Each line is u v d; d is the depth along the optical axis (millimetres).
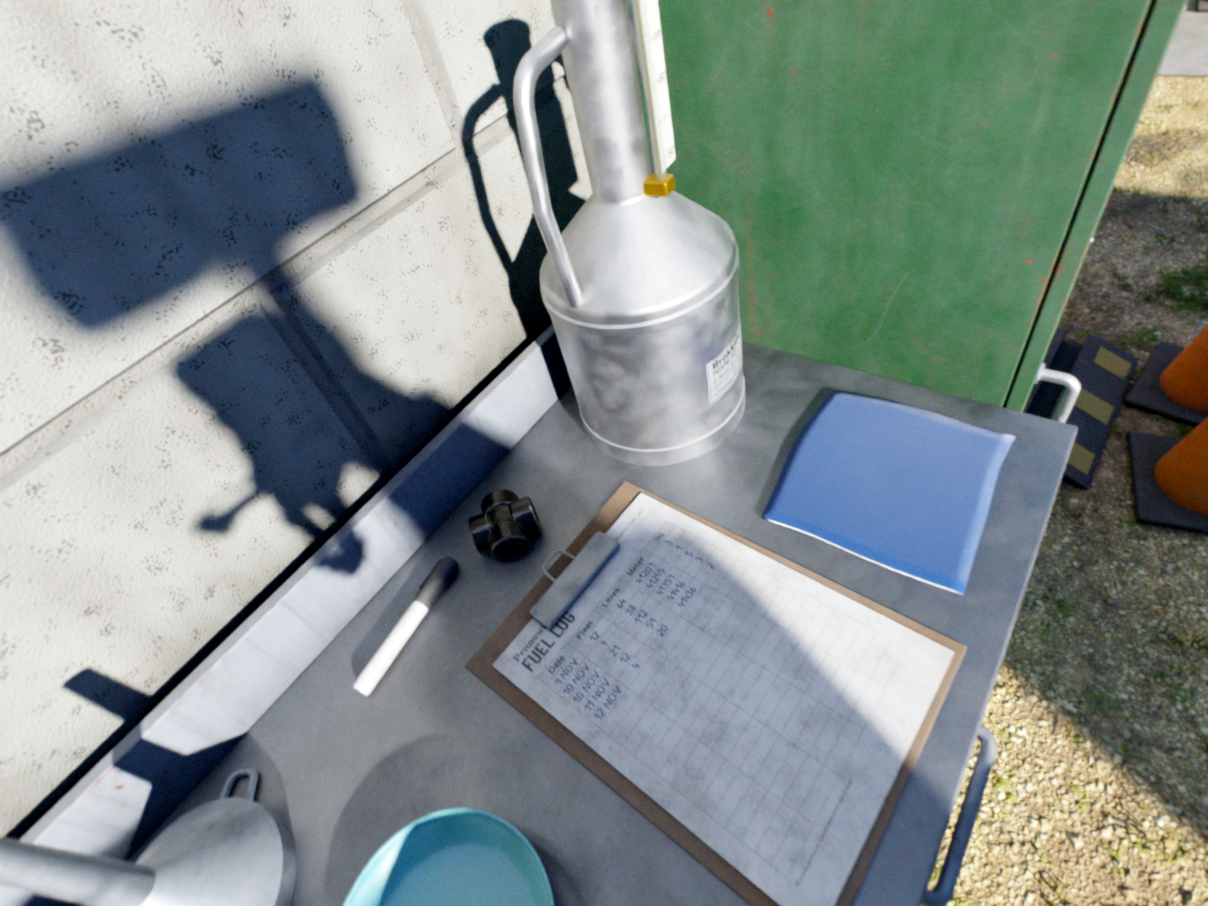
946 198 561
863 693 452
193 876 411
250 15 404
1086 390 1593
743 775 432
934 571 501
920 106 523
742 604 516
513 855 423
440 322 609
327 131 466
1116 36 426
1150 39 418
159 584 474
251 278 457
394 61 490
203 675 486
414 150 529
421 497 610
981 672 450
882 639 475
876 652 469
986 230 560
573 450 678
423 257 570
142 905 391
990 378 658
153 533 458
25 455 389
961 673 452
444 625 565
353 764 497
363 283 530
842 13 509
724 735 452
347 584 571
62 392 388
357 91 475
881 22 498
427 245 569
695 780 436
